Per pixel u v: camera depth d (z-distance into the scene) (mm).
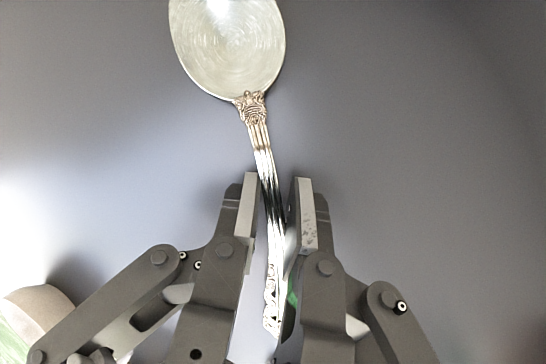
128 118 96
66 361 57
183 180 105
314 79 57
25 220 179
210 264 60
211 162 94
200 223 115
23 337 238
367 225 77
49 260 197
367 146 61
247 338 149
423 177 54
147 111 91
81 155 119
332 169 73
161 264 63
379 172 63
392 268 79
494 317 55
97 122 103
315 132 68
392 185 63
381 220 72
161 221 124
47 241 182
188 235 123
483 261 51
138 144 103
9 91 108
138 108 91
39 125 117
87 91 94
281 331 64
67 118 107
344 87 53
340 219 82
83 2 64
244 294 129
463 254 56
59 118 109
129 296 61
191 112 84
